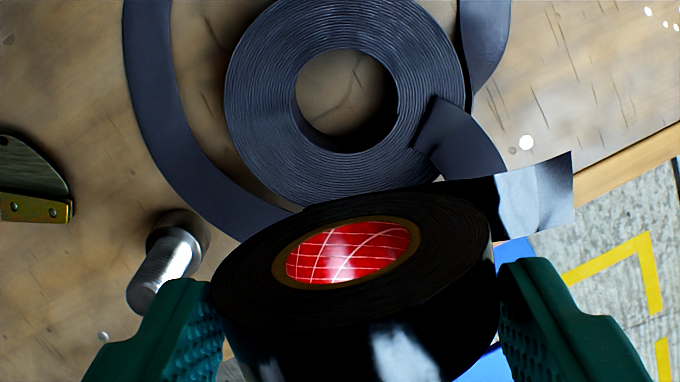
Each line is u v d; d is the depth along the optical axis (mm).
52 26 230
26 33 230
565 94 247
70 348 308
